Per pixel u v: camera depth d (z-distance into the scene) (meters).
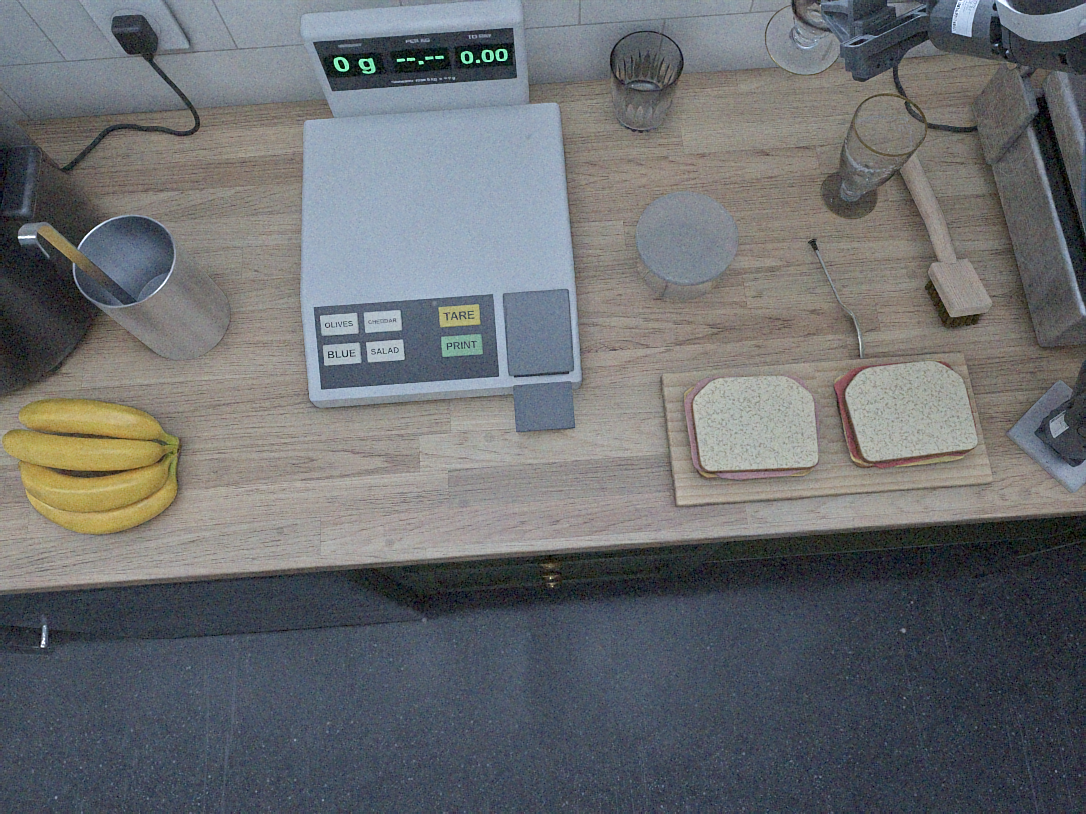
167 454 0.939
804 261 1.016
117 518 0.903
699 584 1.786
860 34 0.577
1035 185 0.939
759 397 0.916
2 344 0.892
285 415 0.970
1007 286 1.002
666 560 1.411
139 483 0.890
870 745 1.686
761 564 1.797
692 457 0.910
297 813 1.667
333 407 0.972
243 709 1.728
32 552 0.927
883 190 1.043
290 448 0.958
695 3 0.985
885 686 1.719
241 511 0.937
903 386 0.916
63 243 0.750
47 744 1.714
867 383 0.918
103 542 0.929
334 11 0.876
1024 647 1.736
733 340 0.987
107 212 1.054
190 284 0.901
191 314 0.922
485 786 1.676
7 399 0.982
